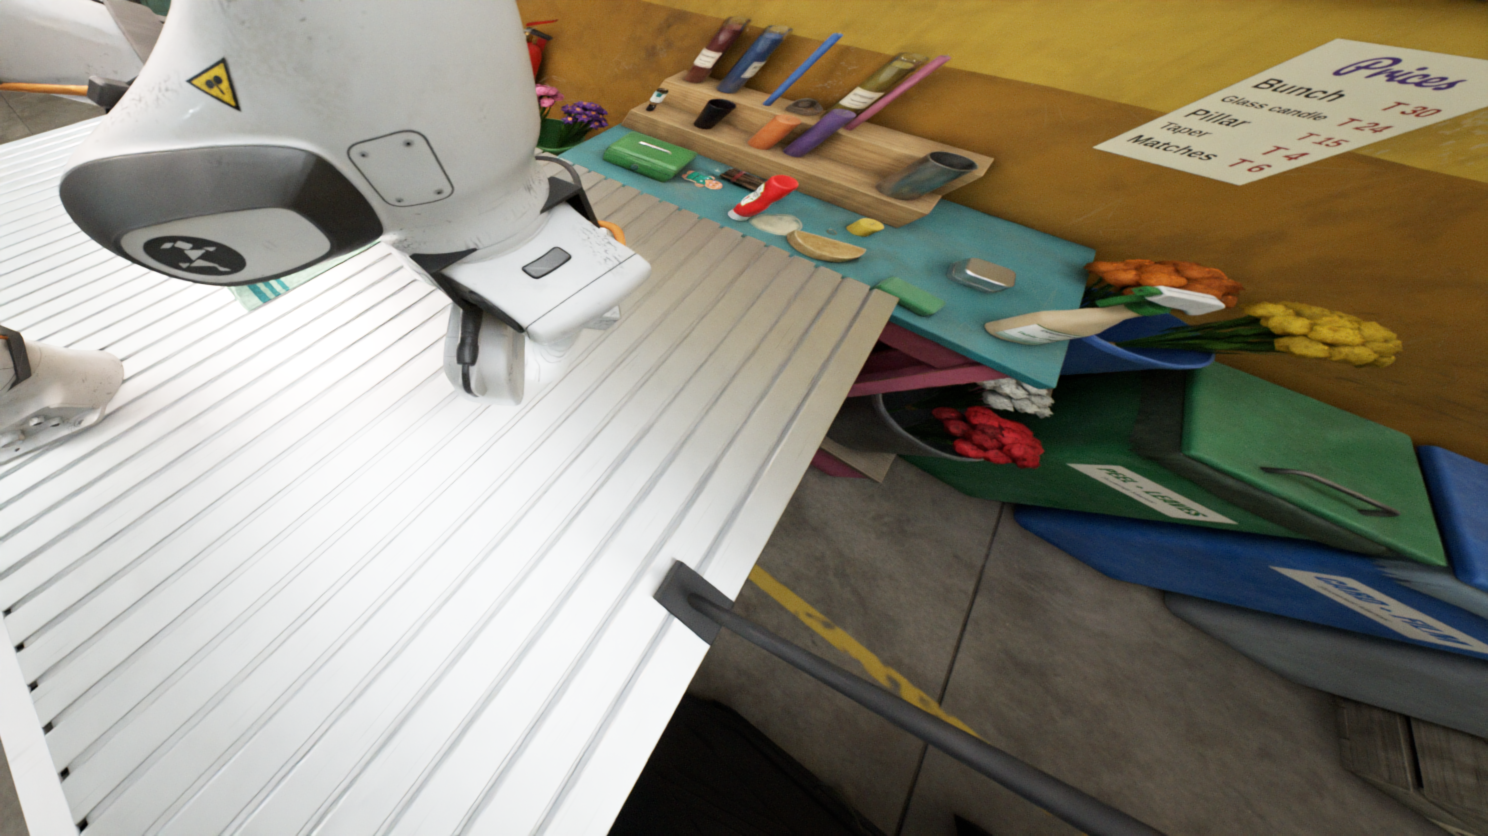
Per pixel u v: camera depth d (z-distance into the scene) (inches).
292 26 3.32
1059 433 37.57
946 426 34.00
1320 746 34.26
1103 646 38.36
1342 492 27.80
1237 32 25.46
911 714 9.36
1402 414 30.88
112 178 4.52
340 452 21.15
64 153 39.55
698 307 27.28
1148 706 35.79
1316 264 29.06
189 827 13.34
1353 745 33.92
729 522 19.27
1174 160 30.08
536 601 17.15
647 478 20.30
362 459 20.90
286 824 13.38
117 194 4.53
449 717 14.96
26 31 6.43
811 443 21.42
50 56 6.84
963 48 33.24
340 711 15.34
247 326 26.29
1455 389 28.69
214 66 3.78
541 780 13.99
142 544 18.49
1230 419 31.13
